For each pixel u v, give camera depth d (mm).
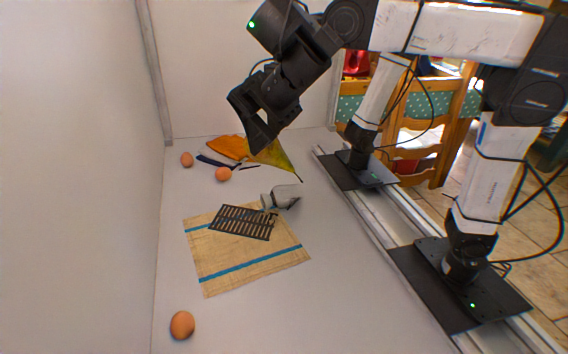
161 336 511
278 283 612
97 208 342
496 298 557
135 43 731
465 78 1535
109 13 515
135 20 776
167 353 489
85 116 342
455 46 353
